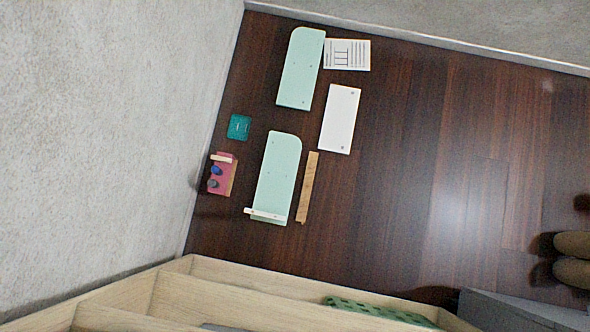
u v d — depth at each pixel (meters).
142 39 0.731
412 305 1.245
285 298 0.902
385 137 1.429
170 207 1.130
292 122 1.438
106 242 0.758
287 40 1.499
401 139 1.427
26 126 0.471
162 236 1.111
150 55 0.781
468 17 1.284
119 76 0.674
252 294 0.903
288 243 1.356
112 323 0.548
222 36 1.314
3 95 0.425
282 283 1.257
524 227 1.369
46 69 0.486
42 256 0.558
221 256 1.347
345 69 1.478
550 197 1.389
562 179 1.402
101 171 0.680
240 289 0.905
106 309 0.555
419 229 1.367
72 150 0.579
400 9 1.322
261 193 1.352
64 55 0.515
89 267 0.708
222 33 1.306
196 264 1.267
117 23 0.631
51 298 0.603
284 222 1.333
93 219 0.687
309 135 1.429
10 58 0.424
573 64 1.422
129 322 0.548
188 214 1.317
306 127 1.435
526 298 1.324
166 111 0.937
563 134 1.433
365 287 1.330
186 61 1.005
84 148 0.611
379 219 1.373
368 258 1.348
